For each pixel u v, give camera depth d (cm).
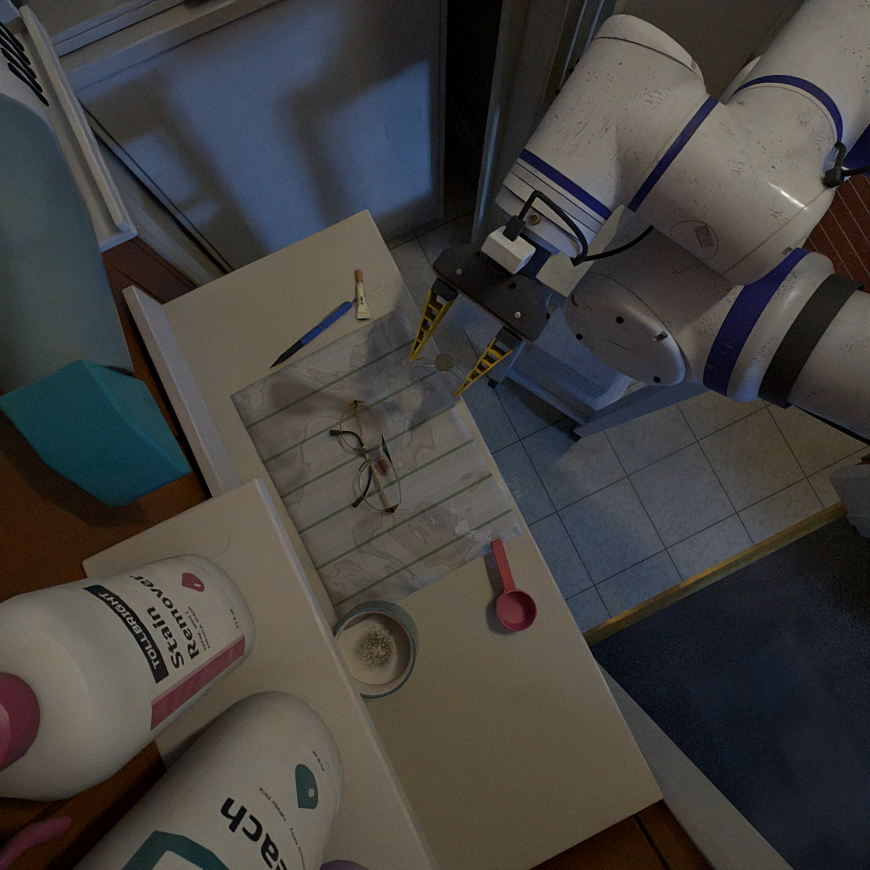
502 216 133.1
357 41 91.4
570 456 160.2
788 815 149.3
